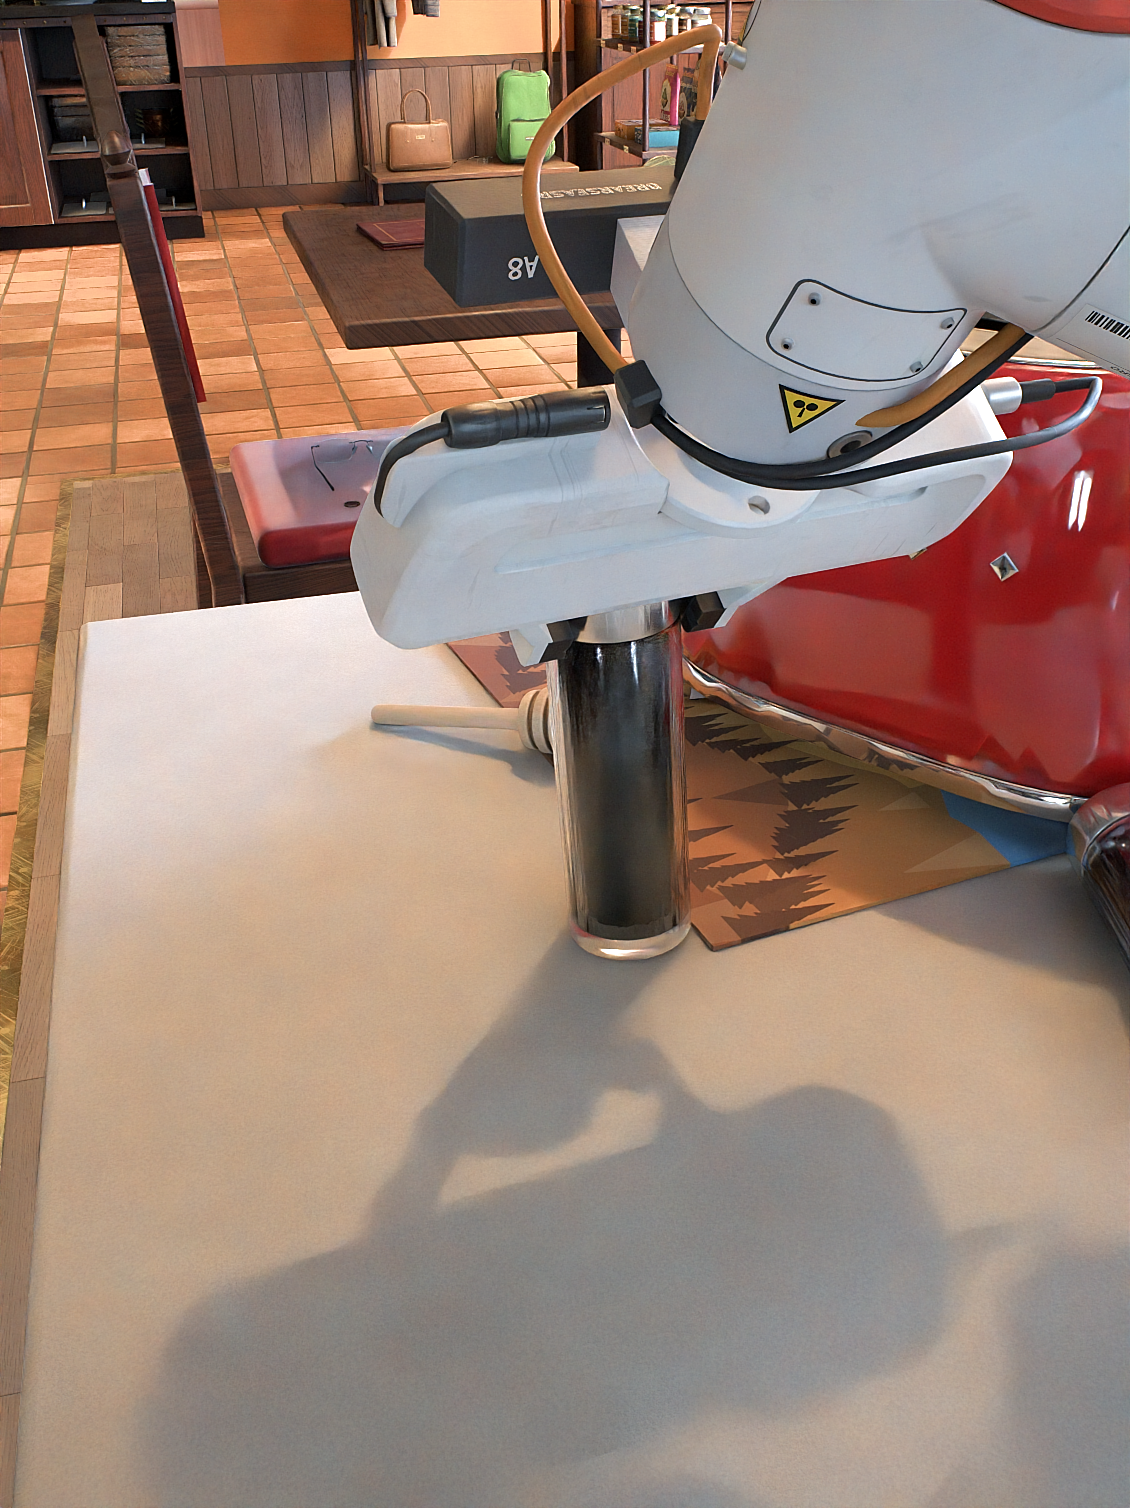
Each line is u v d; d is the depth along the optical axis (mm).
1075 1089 502
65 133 6368
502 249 418
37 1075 1648
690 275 345
